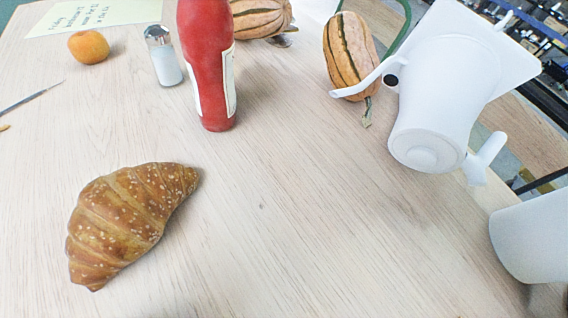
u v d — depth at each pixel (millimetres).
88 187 135
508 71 216
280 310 155
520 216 204
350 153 267
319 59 392
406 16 581
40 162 178
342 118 303
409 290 180
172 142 226
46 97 225
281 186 222
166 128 235
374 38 2462
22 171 167
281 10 290
